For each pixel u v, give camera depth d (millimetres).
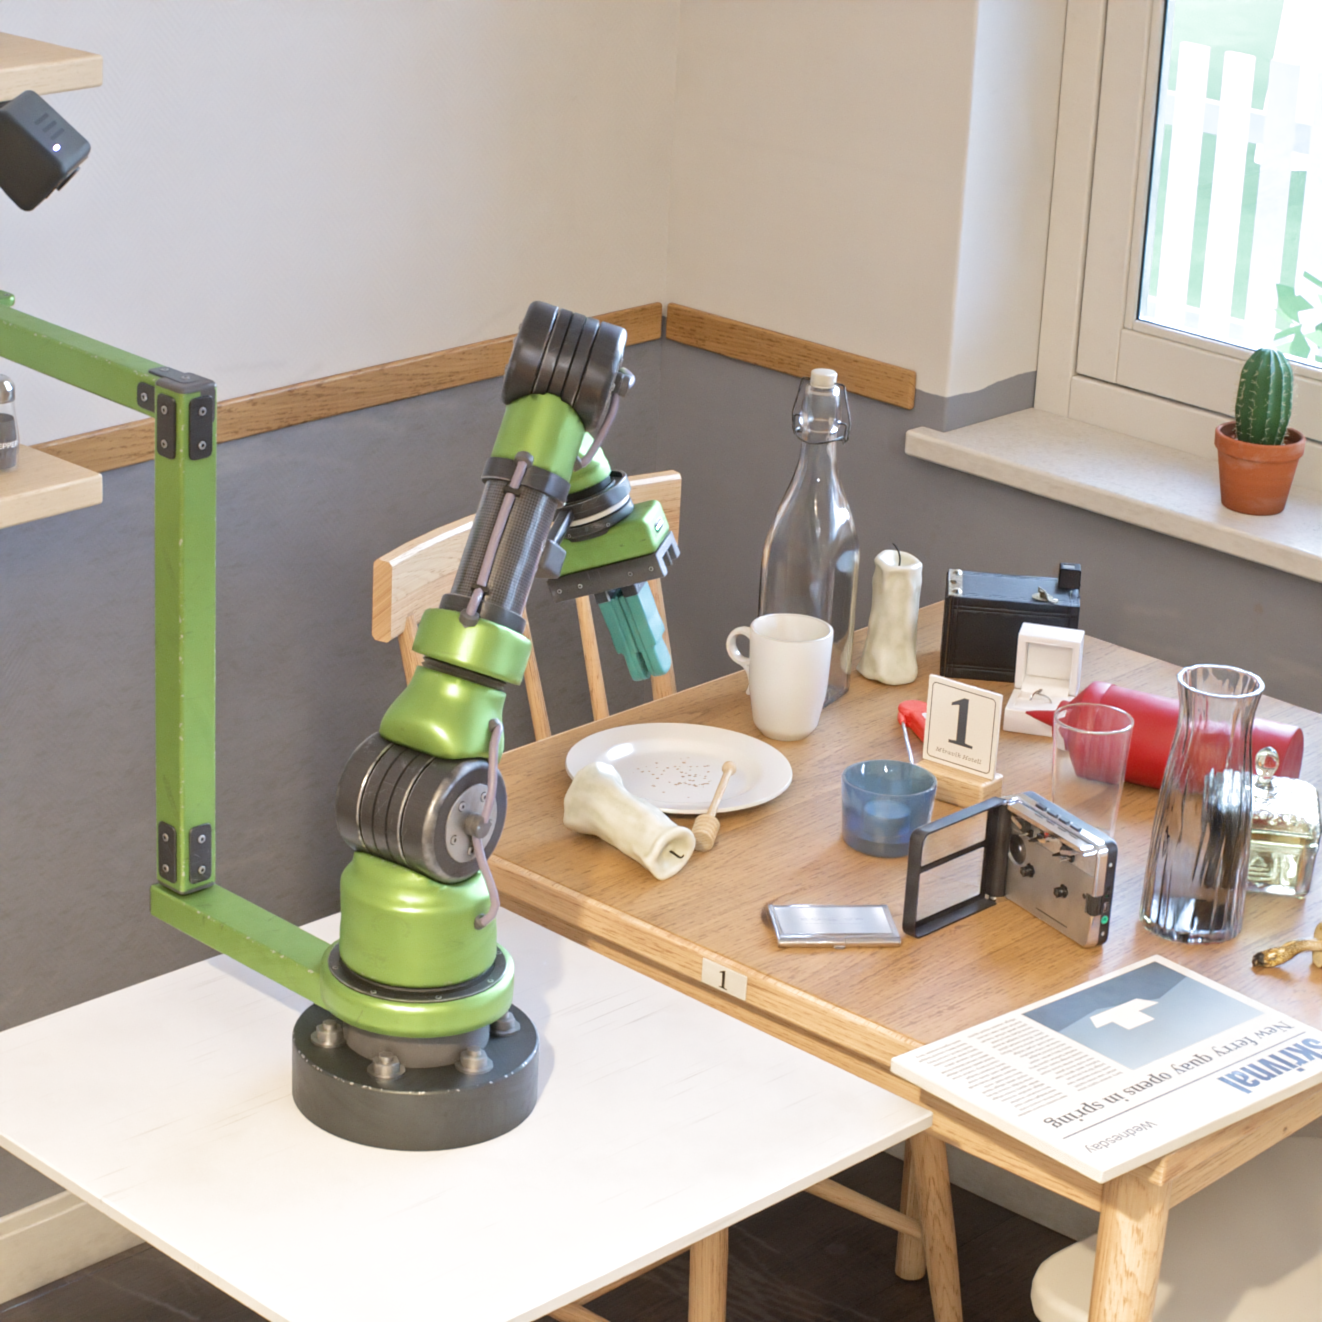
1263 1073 2301
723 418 3634
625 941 2529
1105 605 3333
